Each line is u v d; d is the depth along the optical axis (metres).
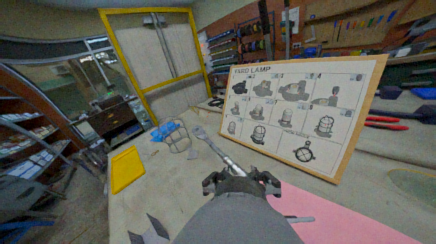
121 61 0.649
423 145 0.266
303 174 0.298
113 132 2.020
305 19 1.640
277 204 0.251
